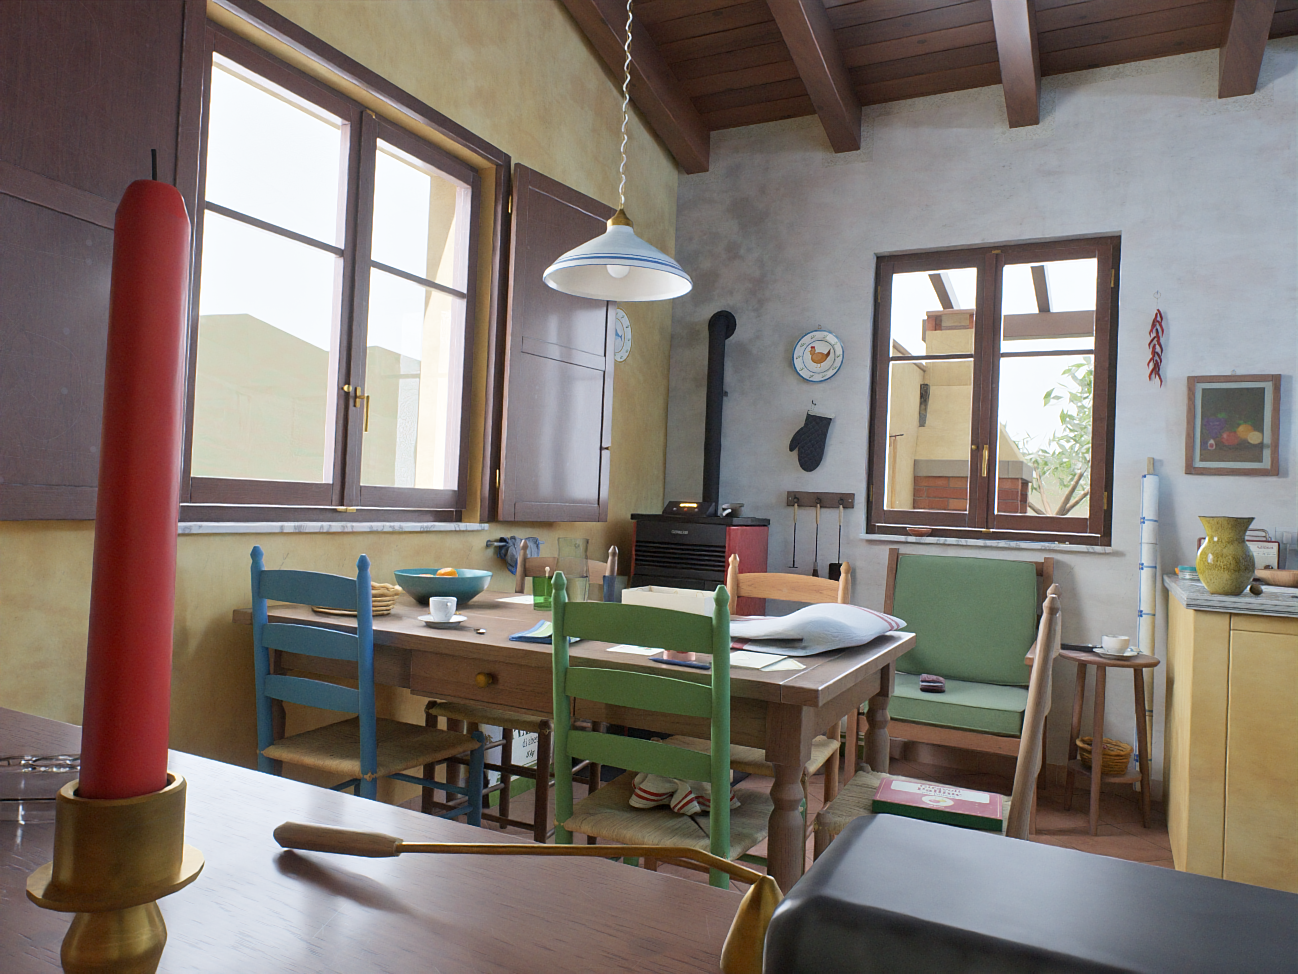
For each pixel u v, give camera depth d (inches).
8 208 66.42
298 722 98.64
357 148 105.49
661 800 71.34
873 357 162.79
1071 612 144.13
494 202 126.94
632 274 94.91
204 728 88.33
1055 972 2.20
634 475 166.62
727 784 62.45
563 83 141.72
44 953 12.50
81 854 9.05
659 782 71.13
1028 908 2.50
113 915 9.33
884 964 2.32
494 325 125.99
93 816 9.07
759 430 169.46
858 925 2.41
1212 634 97.74
